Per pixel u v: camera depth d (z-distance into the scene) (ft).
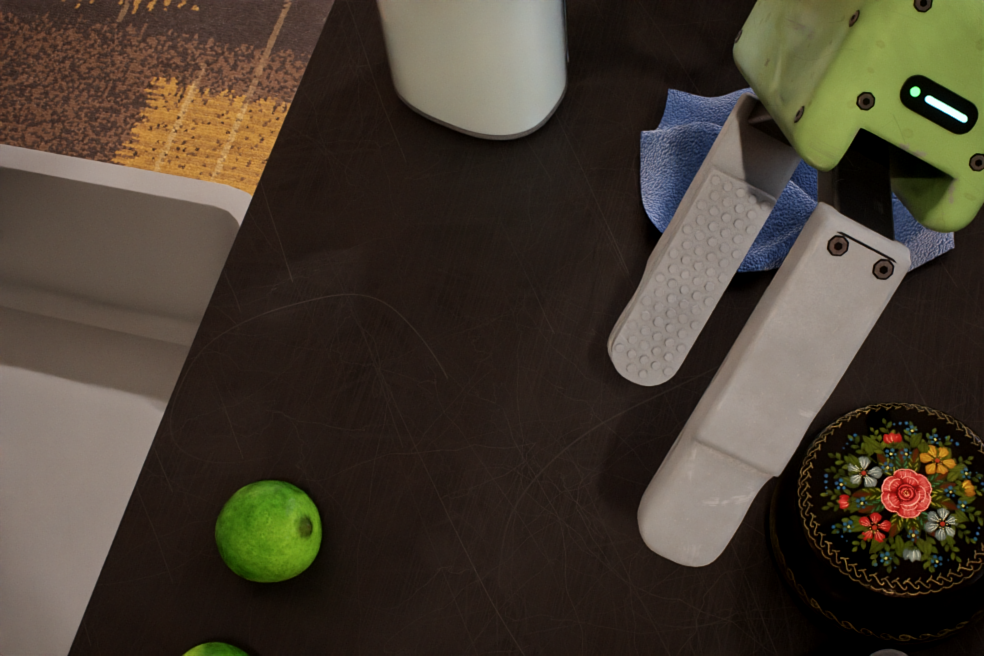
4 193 3.301
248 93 5.721
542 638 2.075
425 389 2.279
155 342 3.506
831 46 1.149
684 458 1.203
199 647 1.990
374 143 2.512
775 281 1.163
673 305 1.543
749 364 1.163
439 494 2.193
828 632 2.034
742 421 1.179
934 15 1.094
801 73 1.193
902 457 1.971
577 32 2.596
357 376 2.299
